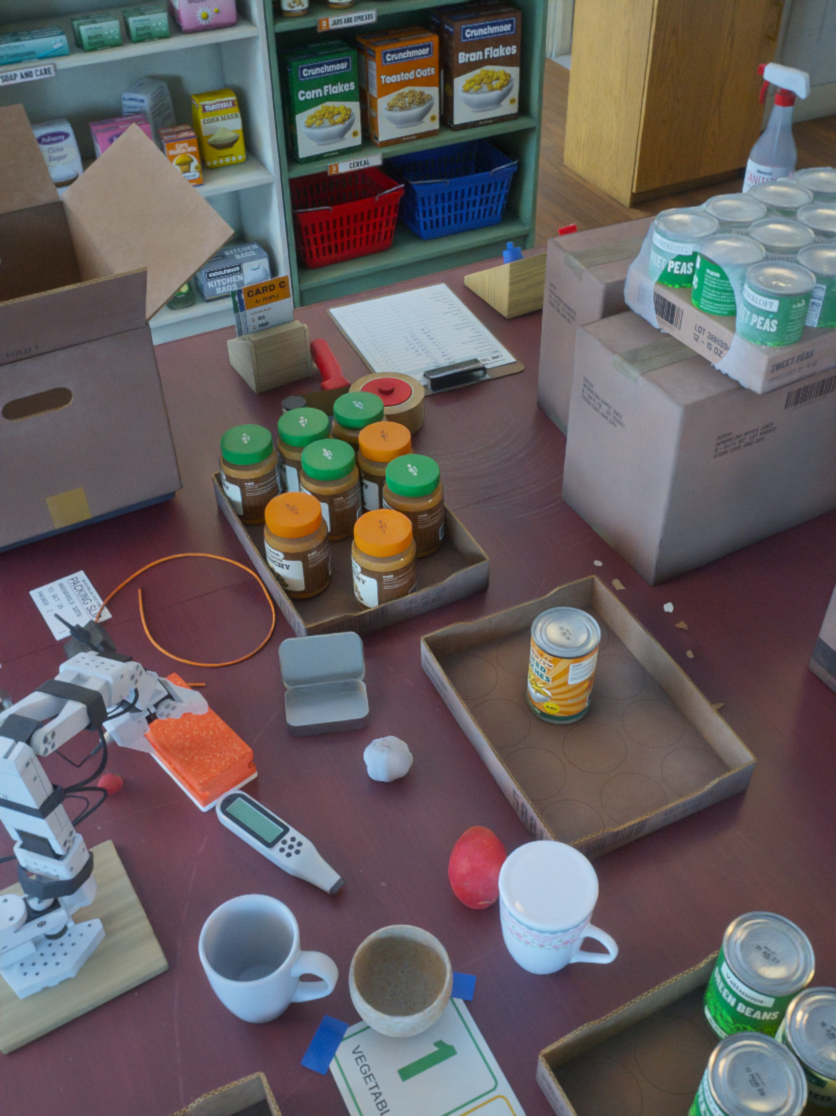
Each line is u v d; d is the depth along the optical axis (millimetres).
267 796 1151
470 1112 912
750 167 2064
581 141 4051
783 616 1336
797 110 4458
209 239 1302
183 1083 933
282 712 1235
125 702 1029
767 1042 843
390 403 1586
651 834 1111
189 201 1365
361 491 1451
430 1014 915
